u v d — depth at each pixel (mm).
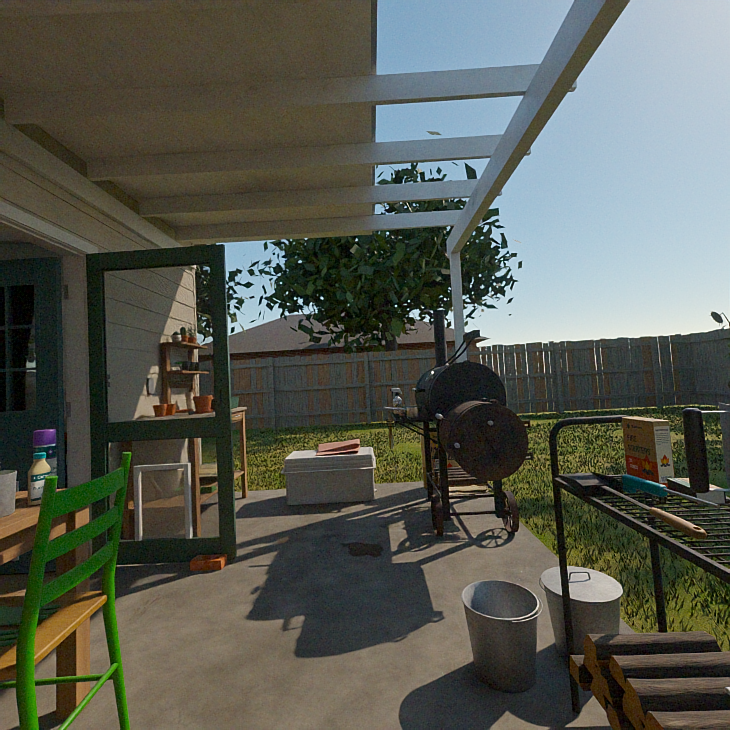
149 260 2750
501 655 1436
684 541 842
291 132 2633
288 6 1770
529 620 1442
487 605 1671
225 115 2439
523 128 2222
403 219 4004
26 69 2042
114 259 2766
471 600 1647
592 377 10656
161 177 2828
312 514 3488
